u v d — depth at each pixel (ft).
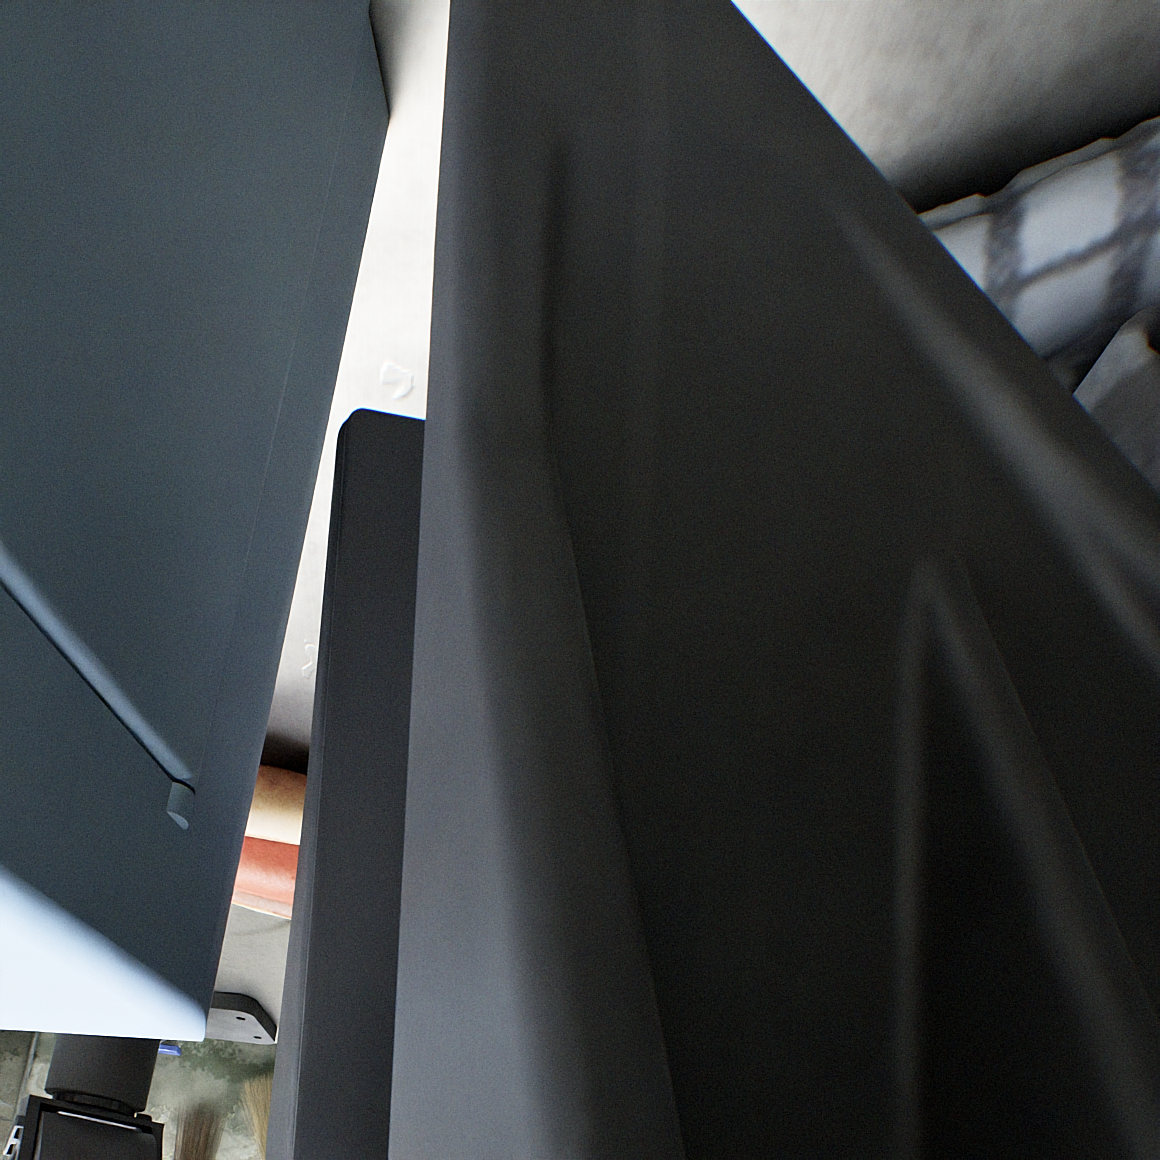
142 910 0.199
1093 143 0.283
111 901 0.187
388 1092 0.225
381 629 0.216
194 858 0.219
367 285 0.378
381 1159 0.227
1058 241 0.282
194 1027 0.231
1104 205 0.274
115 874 0.188
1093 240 0.280
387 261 0.368
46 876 0.167
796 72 0.292
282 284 0.237
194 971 0.223
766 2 0.278
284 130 0.232
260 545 0.242
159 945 0.207
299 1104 0.222
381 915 0.222
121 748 0.187
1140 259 0.277
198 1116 10.749
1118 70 0.280
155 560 0.189
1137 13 0.268
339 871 0.219
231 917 1.154
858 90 0.294
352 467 0.213
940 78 0.288
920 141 0.304
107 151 0.165
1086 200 0.276
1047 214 0.281
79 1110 1.554
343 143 0.277
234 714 0.234
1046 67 0.282
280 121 0.229
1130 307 0.289
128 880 0.193
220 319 0.208
